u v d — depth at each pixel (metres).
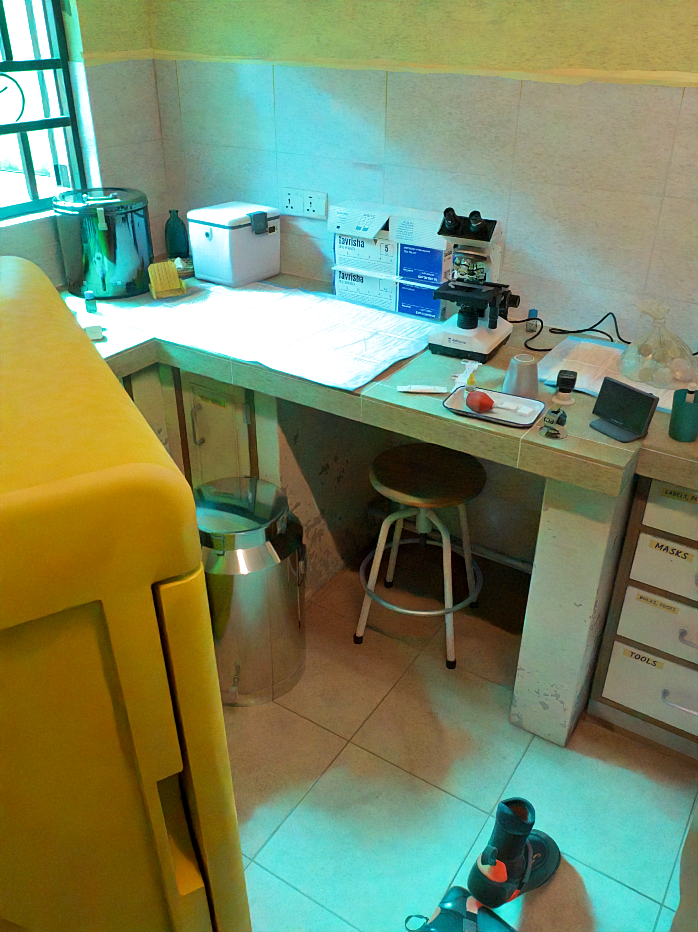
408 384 1.918
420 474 2.180
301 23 2.317
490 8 2.017
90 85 2.475
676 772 2.002
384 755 2.042
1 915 0.906
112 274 2.425
